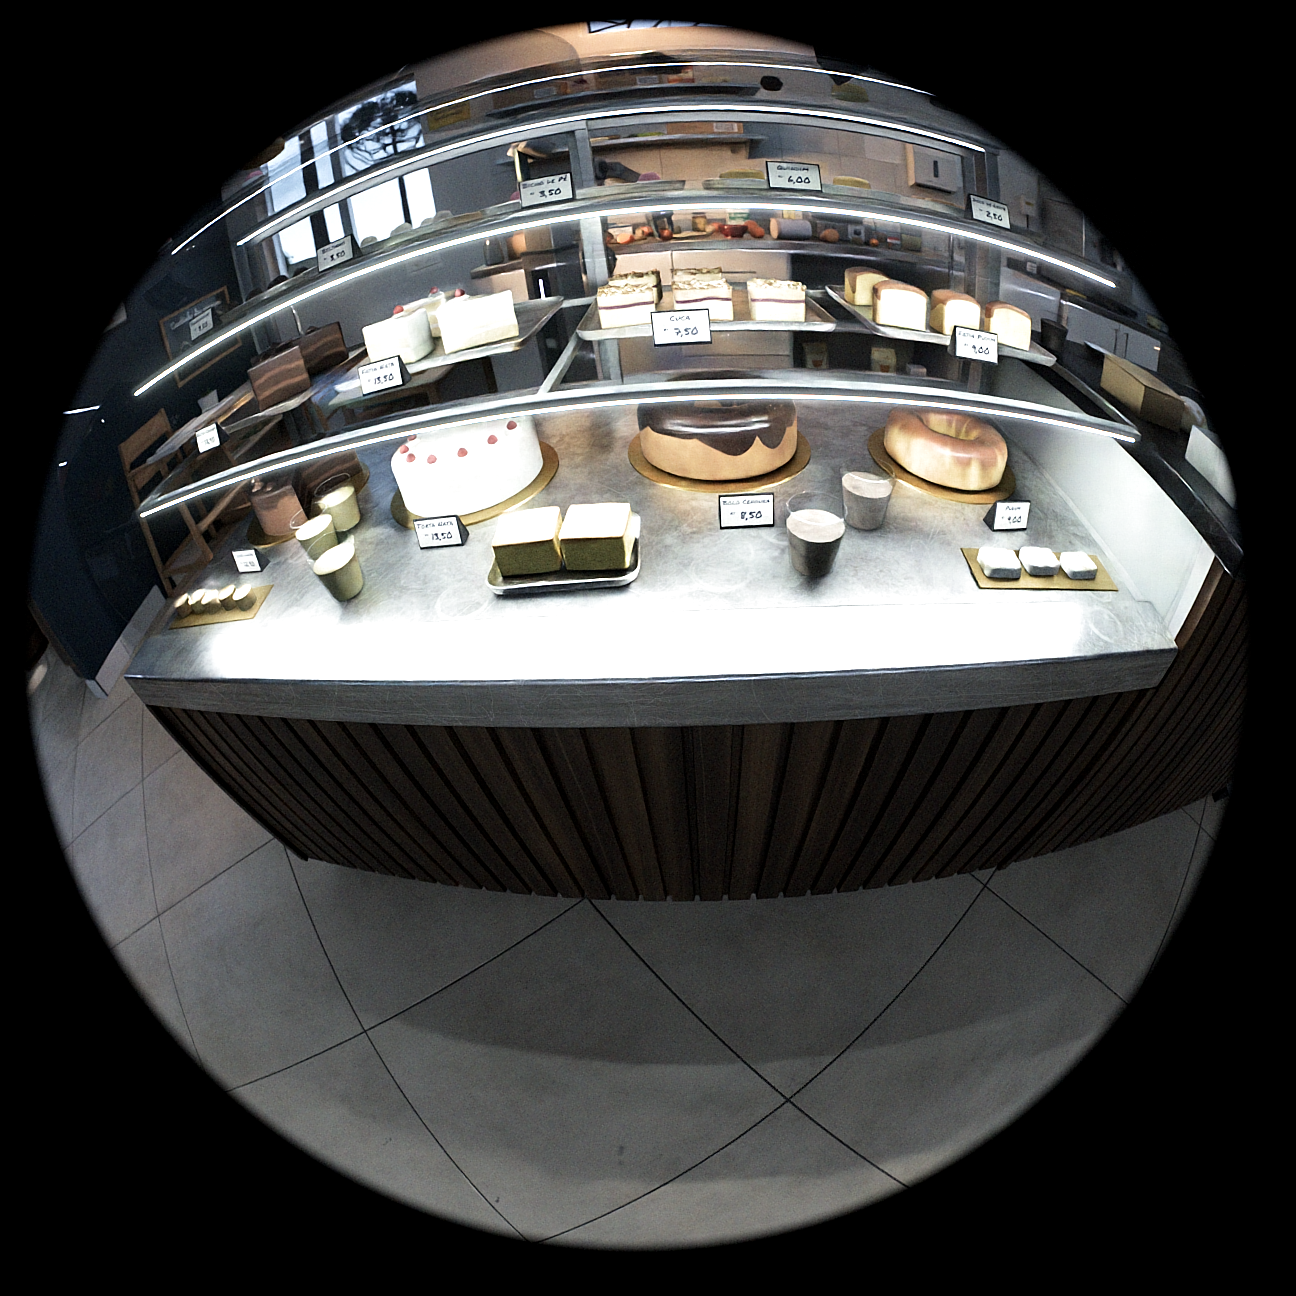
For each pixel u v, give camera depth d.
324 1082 0.725
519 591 0.603
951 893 0.942
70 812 1.198
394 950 0.983
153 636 1.928
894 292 0.571
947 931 0.885
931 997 0.793
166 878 1.064
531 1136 0.685
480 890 1.086
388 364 0.587
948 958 0.842
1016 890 0.901
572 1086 0.769
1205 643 0.413
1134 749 0.580
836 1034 0.786
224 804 1.262
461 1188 0.576
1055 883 0.880
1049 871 0.906
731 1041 0.813
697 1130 0.683
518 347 0.624
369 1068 0.771
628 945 0.983
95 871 1.031
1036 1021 0.670
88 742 1.471
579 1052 0.822
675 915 1.017
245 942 0.960
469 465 0.695
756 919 0.989
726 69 1.492
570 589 0.602
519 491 0.765
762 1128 0.668
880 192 0.479
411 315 0.640
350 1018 0.855
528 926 1.023
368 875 1.115
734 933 0.974
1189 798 0.756
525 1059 0.813
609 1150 0.662
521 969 0.955
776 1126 0.666
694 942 0.972
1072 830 0.785
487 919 1.037
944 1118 0.584
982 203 0.420
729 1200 0.552
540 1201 0.567
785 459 0.732
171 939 0.923
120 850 1.111
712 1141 0.661
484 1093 0.754
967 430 0.707
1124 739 0.559
